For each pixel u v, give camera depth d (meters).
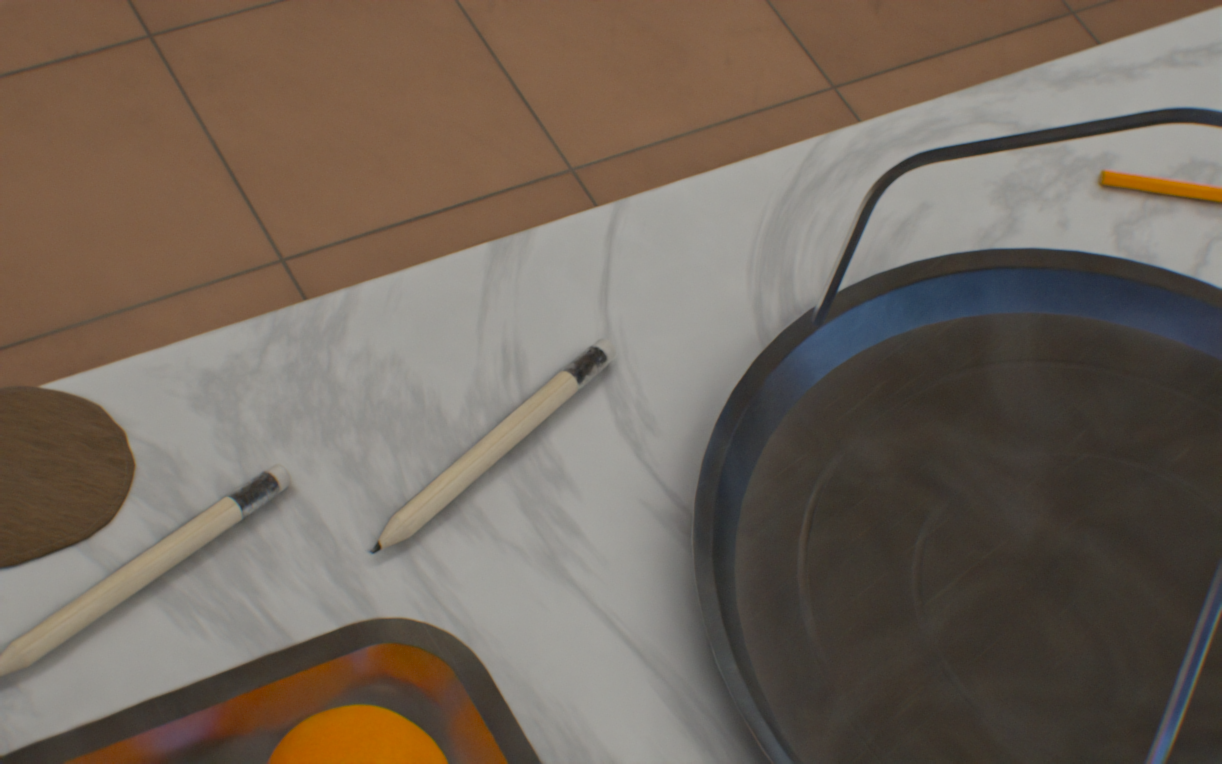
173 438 1.069
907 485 1.107
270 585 1.033
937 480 1.111
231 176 2.378
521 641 1.035
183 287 2.291
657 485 1.092
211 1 2.510
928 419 1.130
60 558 1.026
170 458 1.063
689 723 1.023
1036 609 1.077
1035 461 1.125
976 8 2.668
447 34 2.531
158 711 0.966
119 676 0.998
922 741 1.030
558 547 1.065
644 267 1.165
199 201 2.354
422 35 2.525
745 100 2.537
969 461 1.120
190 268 2.305
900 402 1.134
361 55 2.496
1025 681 1.054
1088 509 1.113
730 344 1.145
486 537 1.063
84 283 2.277
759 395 1.105
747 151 2.495
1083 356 1.166
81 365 2.223
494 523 1.068
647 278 1.161
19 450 1.052
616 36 2.564
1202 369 1.172
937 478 1.111
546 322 1.137
